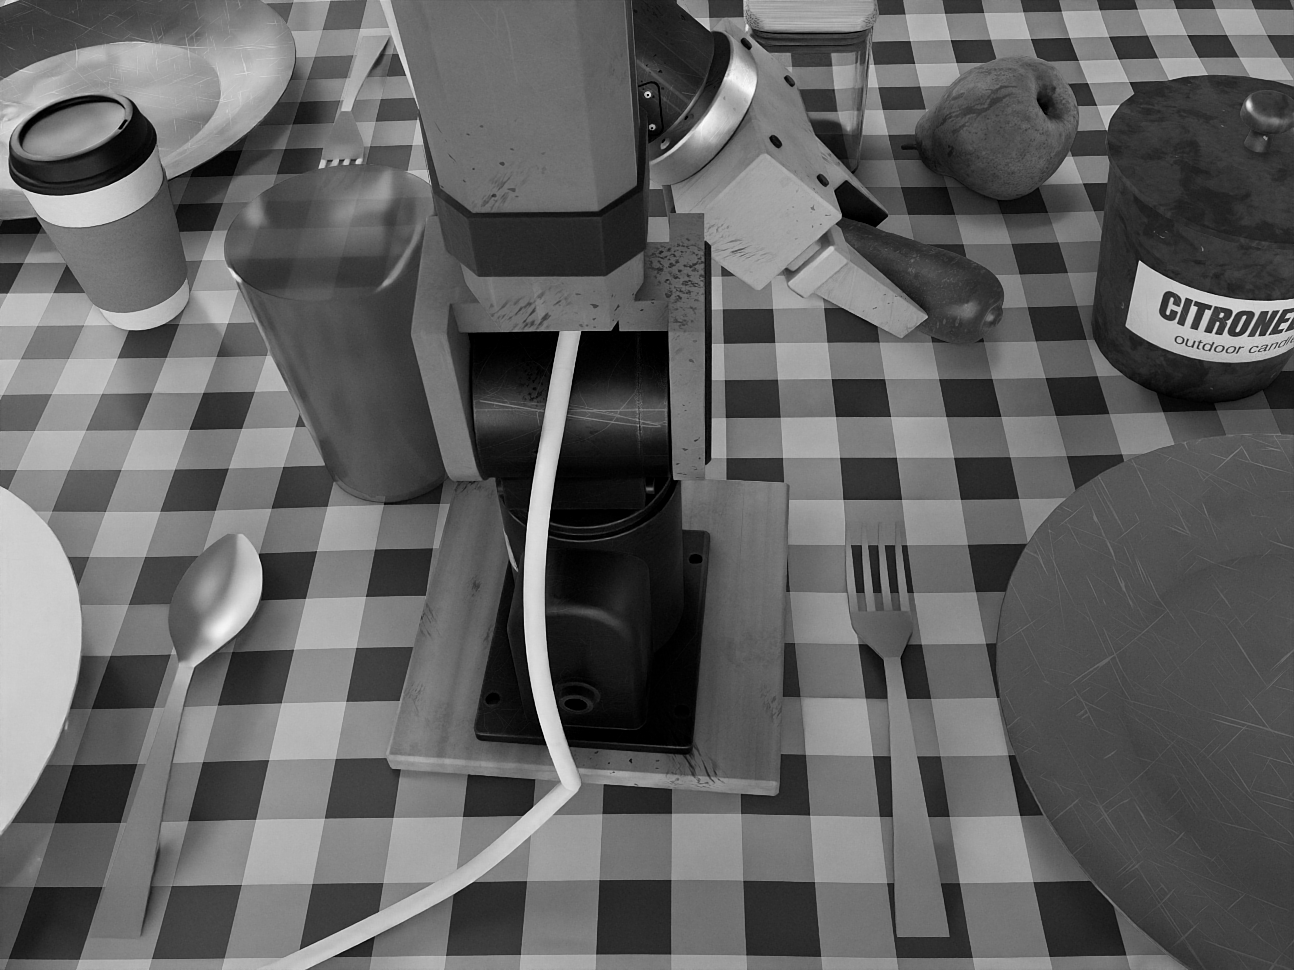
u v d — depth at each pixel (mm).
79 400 605
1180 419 573
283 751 477
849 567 520
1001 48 780
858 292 557
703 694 476
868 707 481
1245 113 514
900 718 463
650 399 380
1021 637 477
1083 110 735
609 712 454
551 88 270
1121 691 478
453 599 508
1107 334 590
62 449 584
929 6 808
